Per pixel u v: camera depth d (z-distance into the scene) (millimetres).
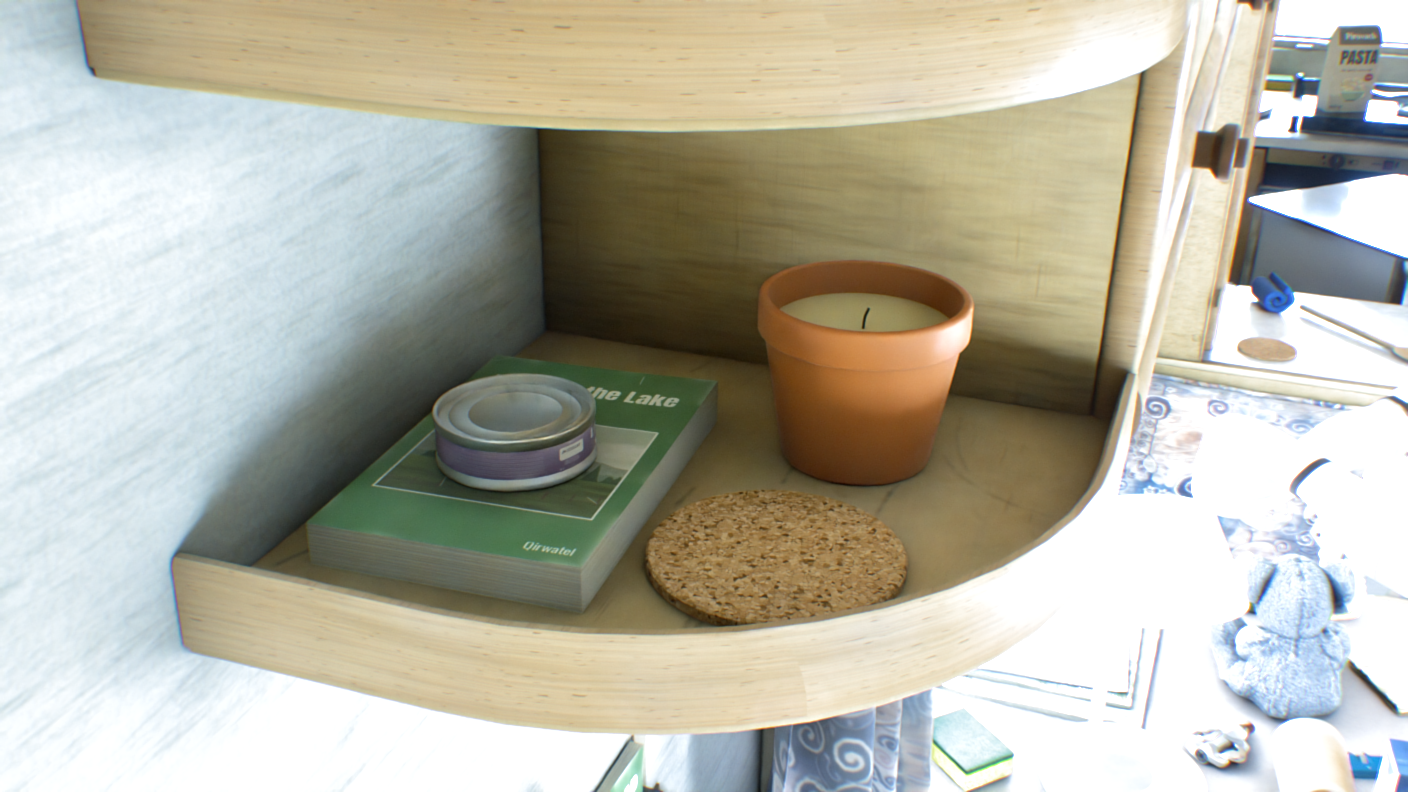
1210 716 1871
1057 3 432
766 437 667
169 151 484
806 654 489
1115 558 1569
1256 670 1865
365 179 595
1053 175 654
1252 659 1880
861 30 404
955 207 675
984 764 1724
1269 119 3855
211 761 562
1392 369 2595
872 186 684
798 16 398
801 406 614
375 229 608
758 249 716
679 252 732
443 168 652
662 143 712
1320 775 1656
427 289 656
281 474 573
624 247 741
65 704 481
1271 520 2520
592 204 738
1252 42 2363
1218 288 2567
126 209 470
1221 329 2752
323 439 597
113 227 466
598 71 399
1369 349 2675
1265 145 3712
